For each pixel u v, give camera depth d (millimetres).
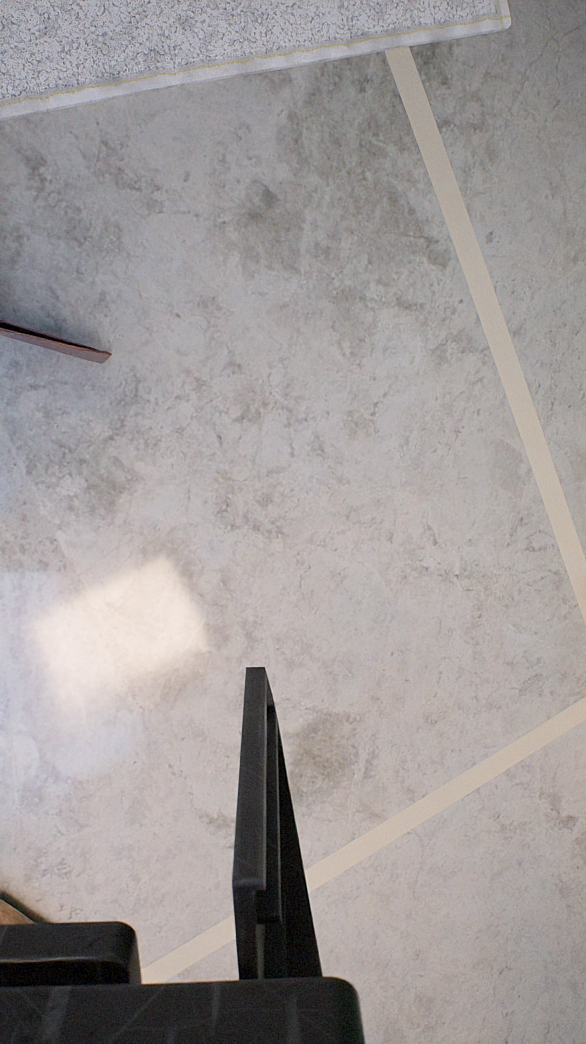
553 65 478
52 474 424
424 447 487
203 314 436
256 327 446
